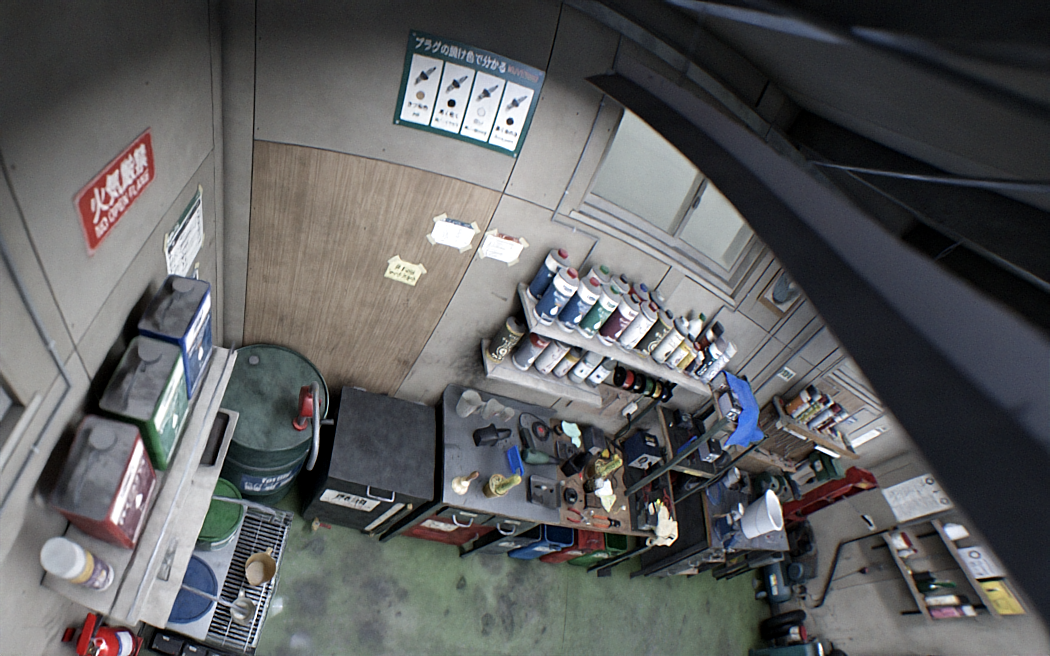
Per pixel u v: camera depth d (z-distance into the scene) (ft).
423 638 5.681
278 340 6.436
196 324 2.859
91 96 1.785
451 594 6.100
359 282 4.985
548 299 3.333
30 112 1.438
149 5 1.959
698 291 2.477
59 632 2.876
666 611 4.011
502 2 1.951
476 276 4.190
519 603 5.638
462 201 3.598
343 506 6.128
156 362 2.518
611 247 2.997
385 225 4.220
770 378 1.942
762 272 1.540
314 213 4.464
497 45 2.279
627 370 3.751
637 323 2.884
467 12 2.190
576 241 3.216
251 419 5.715
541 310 3.463
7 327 1.696
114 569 2.472
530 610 5.476
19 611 2.208
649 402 3.664
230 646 5.812
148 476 2.619
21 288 1.693
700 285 2.414
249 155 4.169
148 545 2.569
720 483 3.419
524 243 3.576
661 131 0.803
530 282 3.887
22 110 1.392
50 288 1.952
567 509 4.318
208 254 4.705
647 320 2.737
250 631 5.506
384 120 3.325
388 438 5.626
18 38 1.213
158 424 2.445
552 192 3.006
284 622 6.259
